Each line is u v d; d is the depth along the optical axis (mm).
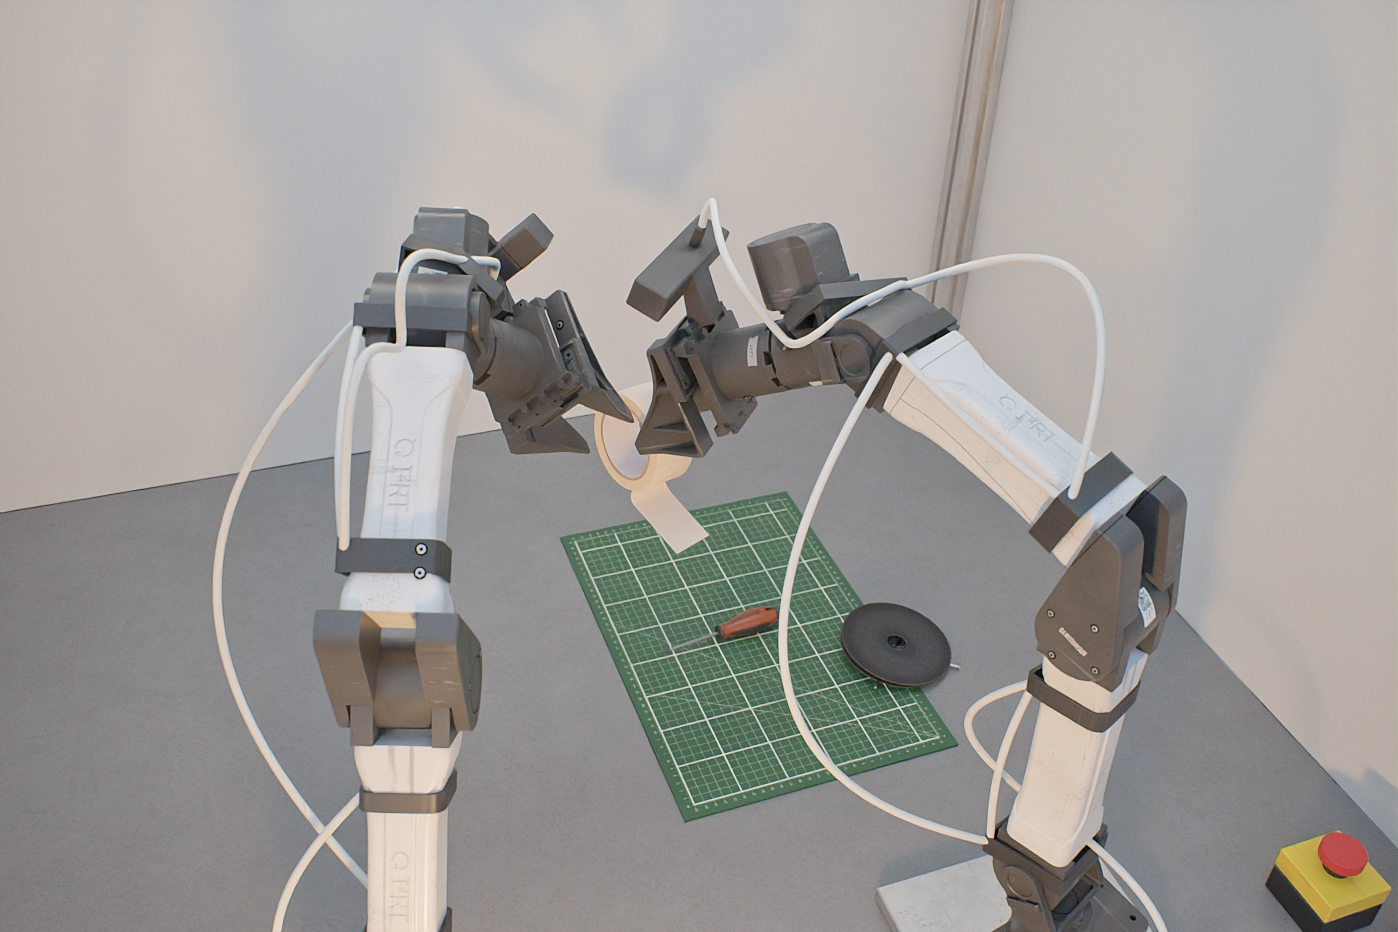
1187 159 1387
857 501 1683
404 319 858
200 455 1645
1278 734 1388
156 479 1642
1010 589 1558
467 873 1208
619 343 1767
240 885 1188
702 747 1337
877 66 1665
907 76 1688
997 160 1734
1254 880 1237
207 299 1533
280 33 1395
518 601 1506
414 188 1544
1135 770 1340
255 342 1584
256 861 1209
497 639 1455
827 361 971
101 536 1567
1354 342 1215
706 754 1330
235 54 1391
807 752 1338
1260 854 1262
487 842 1237
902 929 1160
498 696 1386
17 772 1280
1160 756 1357
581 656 1439
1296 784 1334
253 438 1657
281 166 1475
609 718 1368
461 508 1638
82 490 1616
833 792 1301
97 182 1416
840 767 1323
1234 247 1343
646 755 1330
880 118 1710
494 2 1454
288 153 1470
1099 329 879
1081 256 1595
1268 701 1414
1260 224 1303
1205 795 1318
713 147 1649
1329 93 1193
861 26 1625
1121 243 1517
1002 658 1463
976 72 1674
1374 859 1262
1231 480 1409
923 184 1792
